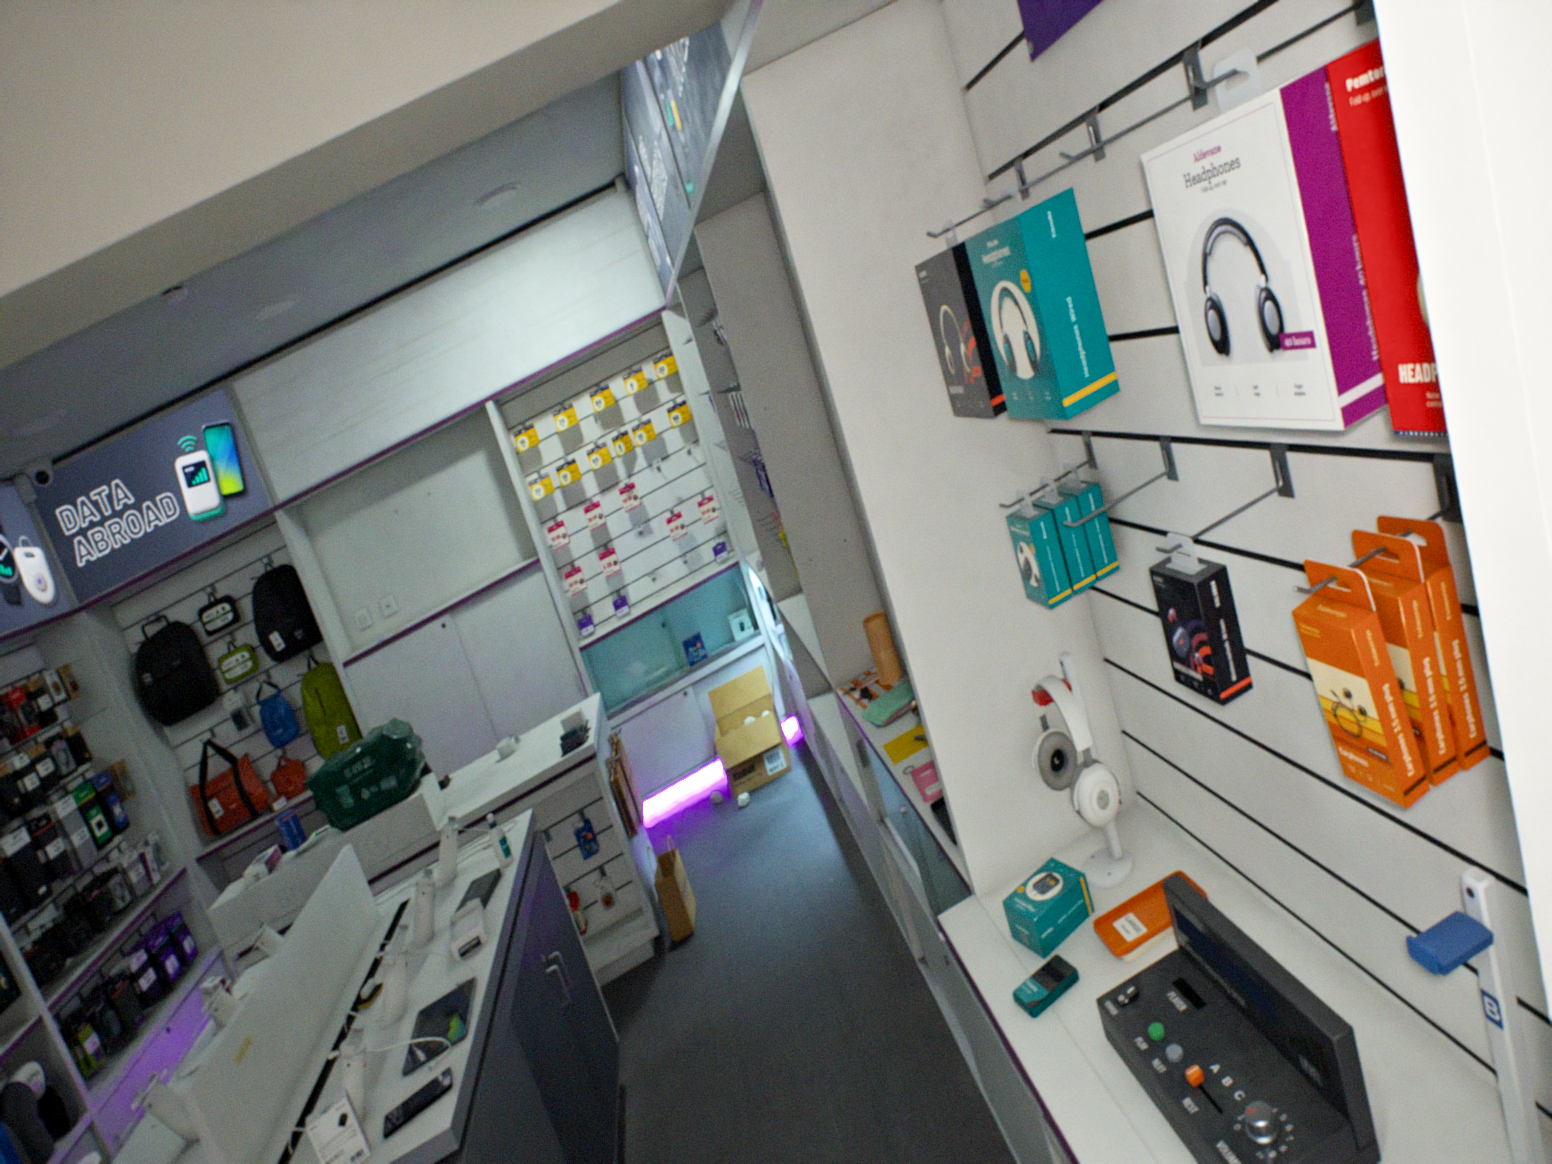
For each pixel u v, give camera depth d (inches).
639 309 198.16
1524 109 12.52
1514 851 33.63
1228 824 54.19
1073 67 45.23
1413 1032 42.40
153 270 48.85
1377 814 40.58
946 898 95.77
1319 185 25.37
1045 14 45.23
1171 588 39.47
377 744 145.49
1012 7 48.98
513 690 204.01
